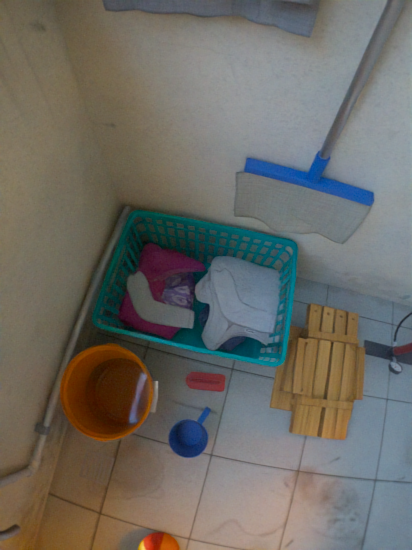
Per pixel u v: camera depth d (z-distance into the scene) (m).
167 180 0.780
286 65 0.415
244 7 0.316
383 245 0.794
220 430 0.907
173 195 0.838
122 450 0.865
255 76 0.448
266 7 0.306
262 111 0.514
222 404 0.940
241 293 0.929
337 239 0.763
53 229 0.608
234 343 0.947
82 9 0.375
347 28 0.332
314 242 0.882
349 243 0.835
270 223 0.771
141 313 0.901
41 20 0.360
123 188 0.858
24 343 0.585
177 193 0.825
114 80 0.508
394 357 0.981
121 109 0.577
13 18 0.311
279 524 0.791
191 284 1.053
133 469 0.844
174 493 0.821
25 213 0.500
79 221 0.713
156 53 0.441
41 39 0.379
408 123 0.439
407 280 0.928
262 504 0.817
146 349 0.997
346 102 0.414
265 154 0.615
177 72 0.472
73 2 0.364
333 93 0.438
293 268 0.839
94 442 0.868
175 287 1.024
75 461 0.838
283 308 0.849
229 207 0.830
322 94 0.446
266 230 0.891
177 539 0.762
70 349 0.763
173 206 0.891
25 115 0.417
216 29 0.383
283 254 0.997
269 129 0.550
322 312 0.970
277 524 0.791
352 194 0.598
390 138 0.481
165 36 0.408
